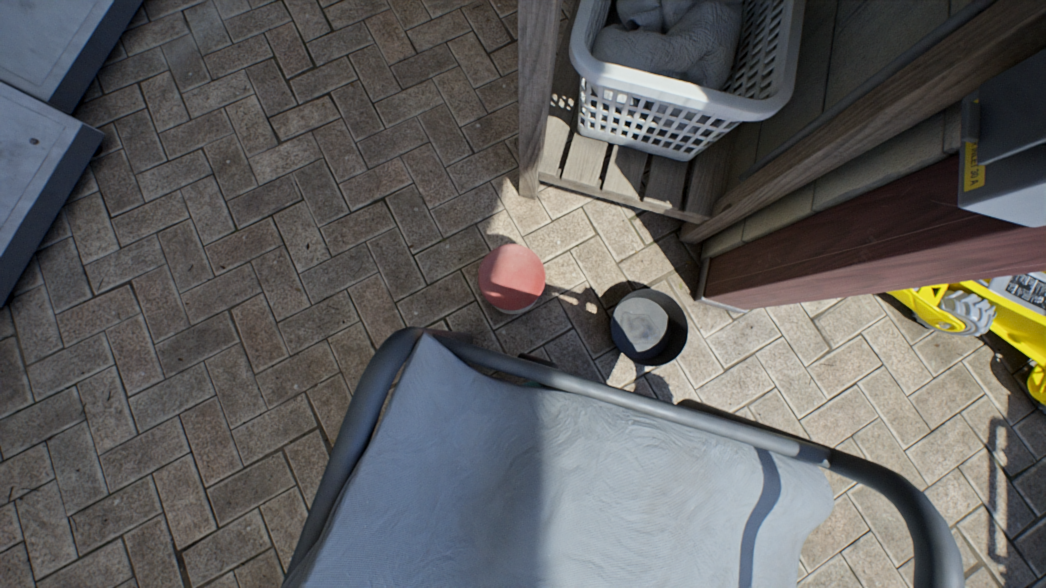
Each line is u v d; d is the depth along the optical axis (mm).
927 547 279
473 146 1002
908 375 903
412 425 310
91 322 874
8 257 832
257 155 976
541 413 379
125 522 790
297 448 830
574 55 571
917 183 431
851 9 632
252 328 882
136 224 927
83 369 852
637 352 893
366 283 913
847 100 522
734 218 757
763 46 651
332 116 1006
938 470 859
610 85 579
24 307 877
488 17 1088
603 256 945
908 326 929
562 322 907
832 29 669
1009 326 847
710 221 800
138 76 1014
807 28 754
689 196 804
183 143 976
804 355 906
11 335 867
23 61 846
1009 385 905
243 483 812
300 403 851
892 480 317
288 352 877
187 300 891
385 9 1088
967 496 850
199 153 973
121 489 808
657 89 561
